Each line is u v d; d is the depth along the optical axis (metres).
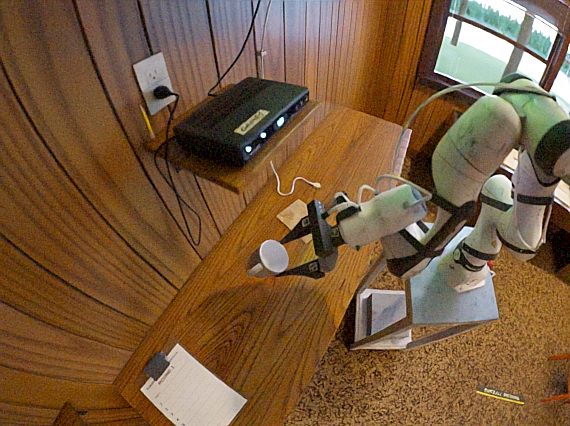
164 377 0.559
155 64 0.363
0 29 0.087
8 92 0.148
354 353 1.360
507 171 1.294
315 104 0.493
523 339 1.203
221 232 0.871
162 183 0.528
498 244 0.524
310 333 0.665
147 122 0.390
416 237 0.476
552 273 1.505
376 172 1.073
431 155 2.338
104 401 0.496
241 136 0.348
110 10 0.228
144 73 0.353
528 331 1.232
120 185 0.418
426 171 2.375
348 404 1.155
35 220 0.259
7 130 0.169
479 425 0.885
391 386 1.200
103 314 0.461
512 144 0.251
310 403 1.173
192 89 0.484
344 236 0.491
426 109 2.014
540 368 0.994
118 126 0.362
